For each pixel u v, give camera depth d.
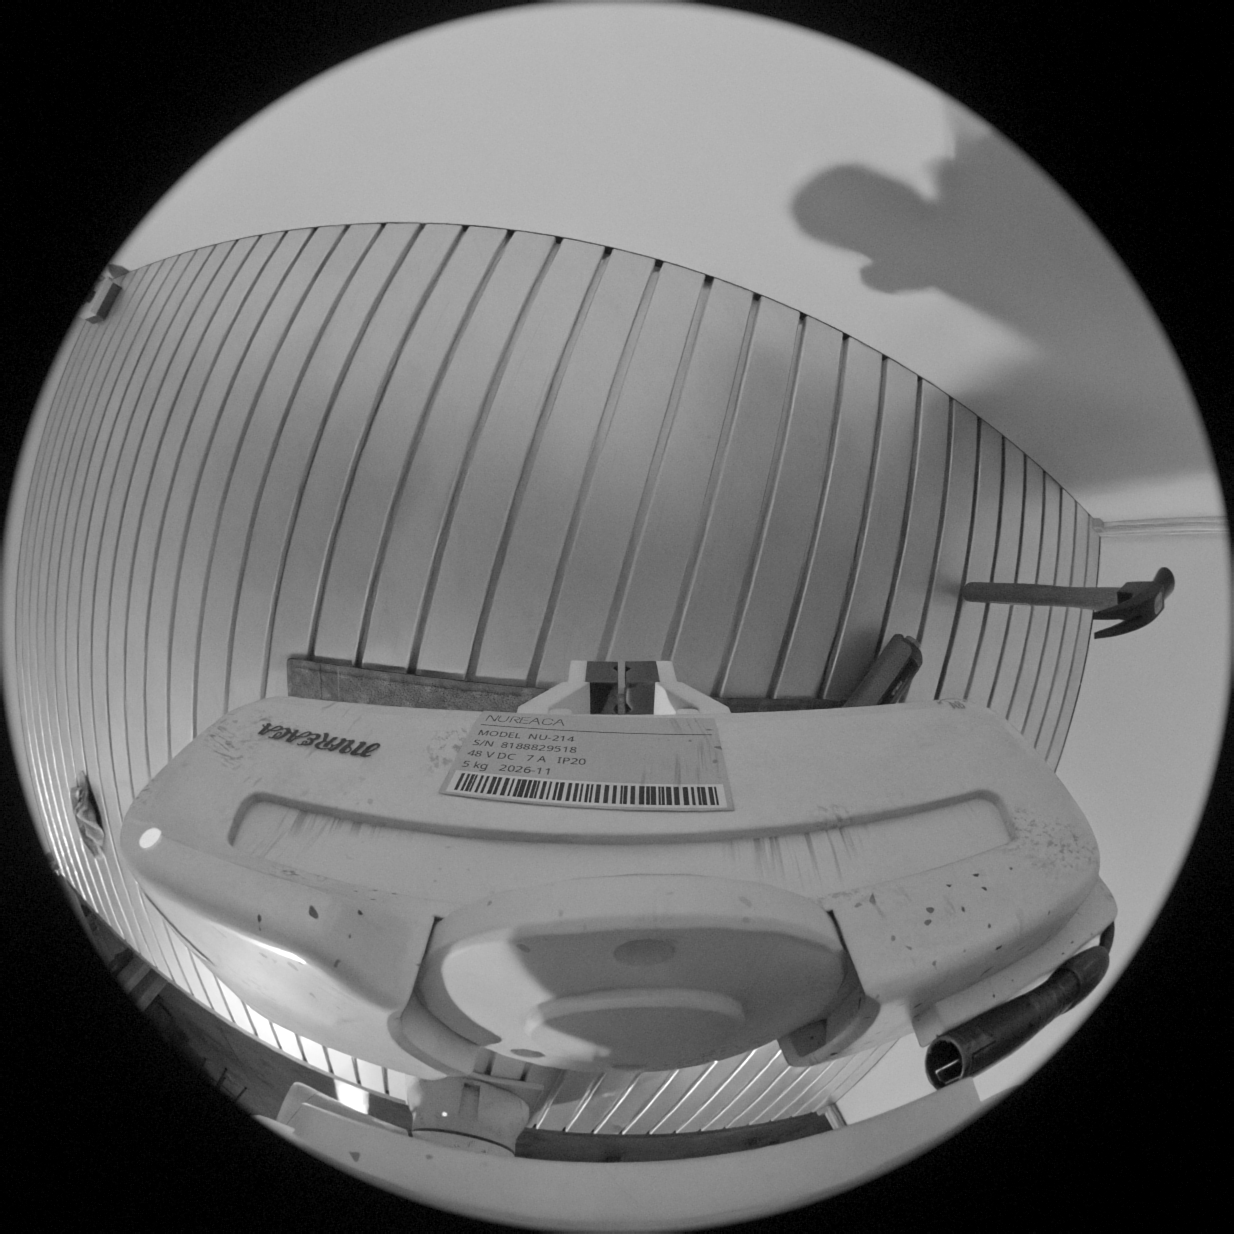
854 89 0.118
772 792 0.078
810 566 0.438
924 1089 0.379
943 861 0.059
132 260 0.272
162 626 0.375
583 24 0.108
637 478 0.416
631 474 0.416
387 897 0.053
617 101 0.190
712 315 0.411
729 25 0.094
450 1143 0.300
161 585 0.372
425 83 0.159
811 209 0.263
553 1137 1.480
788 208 0.272
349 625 0.401
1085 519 0.482
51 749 0.344
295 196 0.284
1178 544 0.305
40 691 0.336
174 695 0.381
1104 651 0.459
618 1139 1.520
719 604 0.431
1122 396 0.231
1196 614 0.263
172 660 0.379
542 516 0.411
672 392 0.425
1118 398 0.238
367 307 0.377
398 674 0.404
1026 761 0.075
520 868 0.065
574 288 0.397
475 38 0.115
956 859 0.058
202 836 0.052
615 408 0.411
